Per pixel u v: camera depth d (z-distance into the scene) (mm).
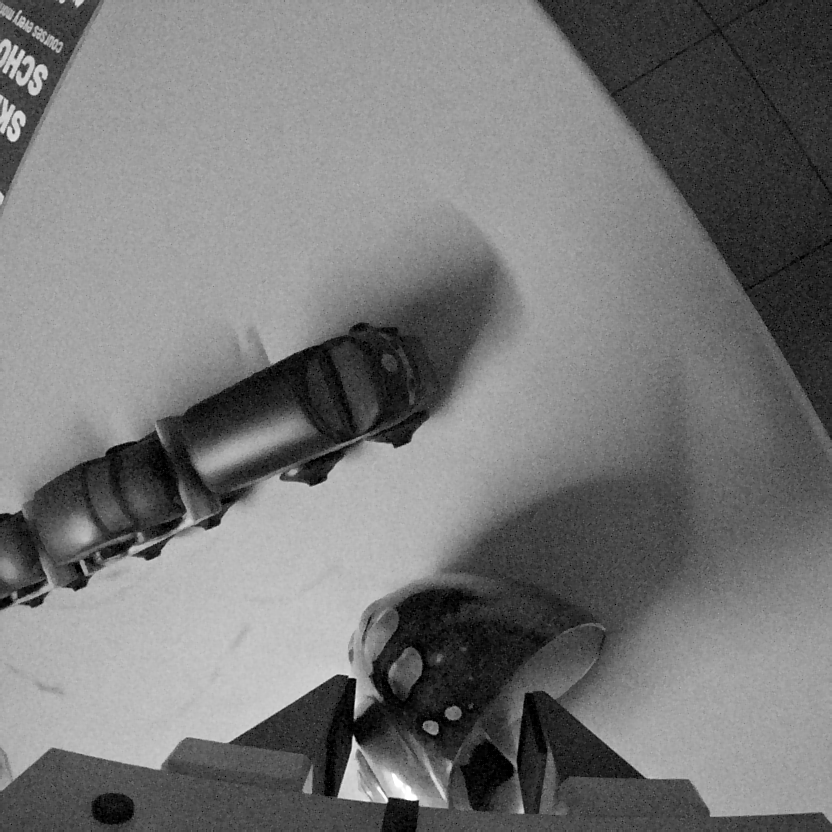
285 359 180
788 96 789
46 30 258
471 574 177
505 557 208
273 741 133
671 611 191
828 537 173
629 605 195
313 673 237
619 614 197
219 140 232
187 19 234
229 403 184
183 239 241
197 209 238
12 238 276
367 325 203
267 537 238
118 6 246
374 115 210
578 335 194
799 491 176
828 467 172
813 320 808
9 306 279
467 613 158
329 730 145
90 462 207
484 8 194
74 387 267
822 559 174
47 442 276
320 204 220
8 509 291
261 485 237
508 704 183
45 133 264
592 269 191
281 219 226
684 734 192
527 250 197
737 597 184
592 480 196
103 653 276
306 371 177
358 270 217
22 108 266
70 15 252
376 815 99
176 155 239
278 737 135
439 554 216
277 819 95
